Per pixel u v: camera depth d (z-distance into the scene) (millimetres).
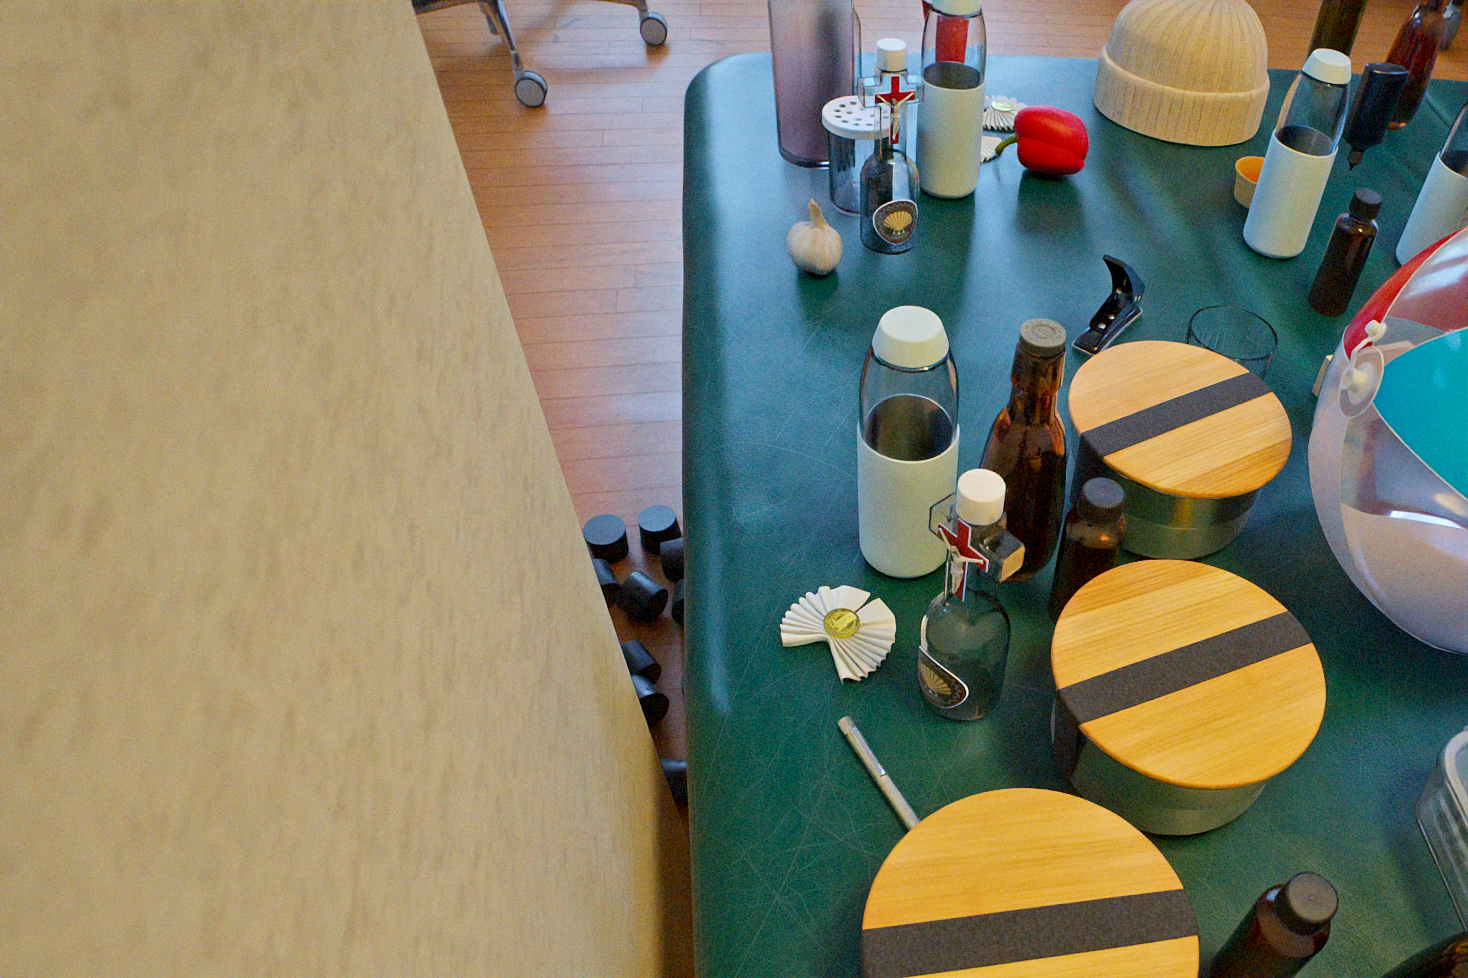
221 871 209
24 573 160
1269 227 1070
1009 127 1202
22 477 161
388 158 342
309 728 255
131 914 178
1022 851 557
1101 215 1113
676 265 1812
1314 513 871
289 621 250
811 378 900
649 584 1325
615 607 1364
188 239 216
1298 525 860
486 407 441
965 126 1024
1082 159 1126
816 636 727
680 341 1691
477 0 2132
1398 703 766
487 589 422
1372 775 726
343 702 276
